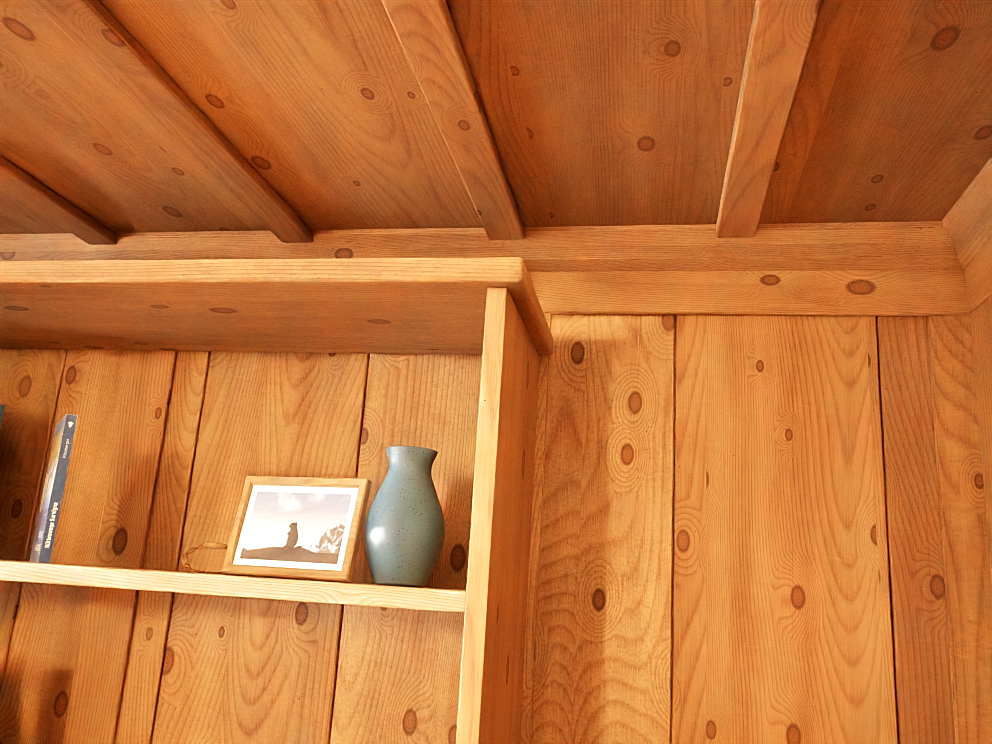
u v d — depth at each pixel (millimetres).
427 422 1283
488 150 1034
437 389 1294
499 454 946
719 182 1110
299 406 1324
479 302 1039
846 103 919
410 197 1211
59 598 1312
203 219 1334
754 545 1157
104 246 1424
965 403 1148
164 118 1008
